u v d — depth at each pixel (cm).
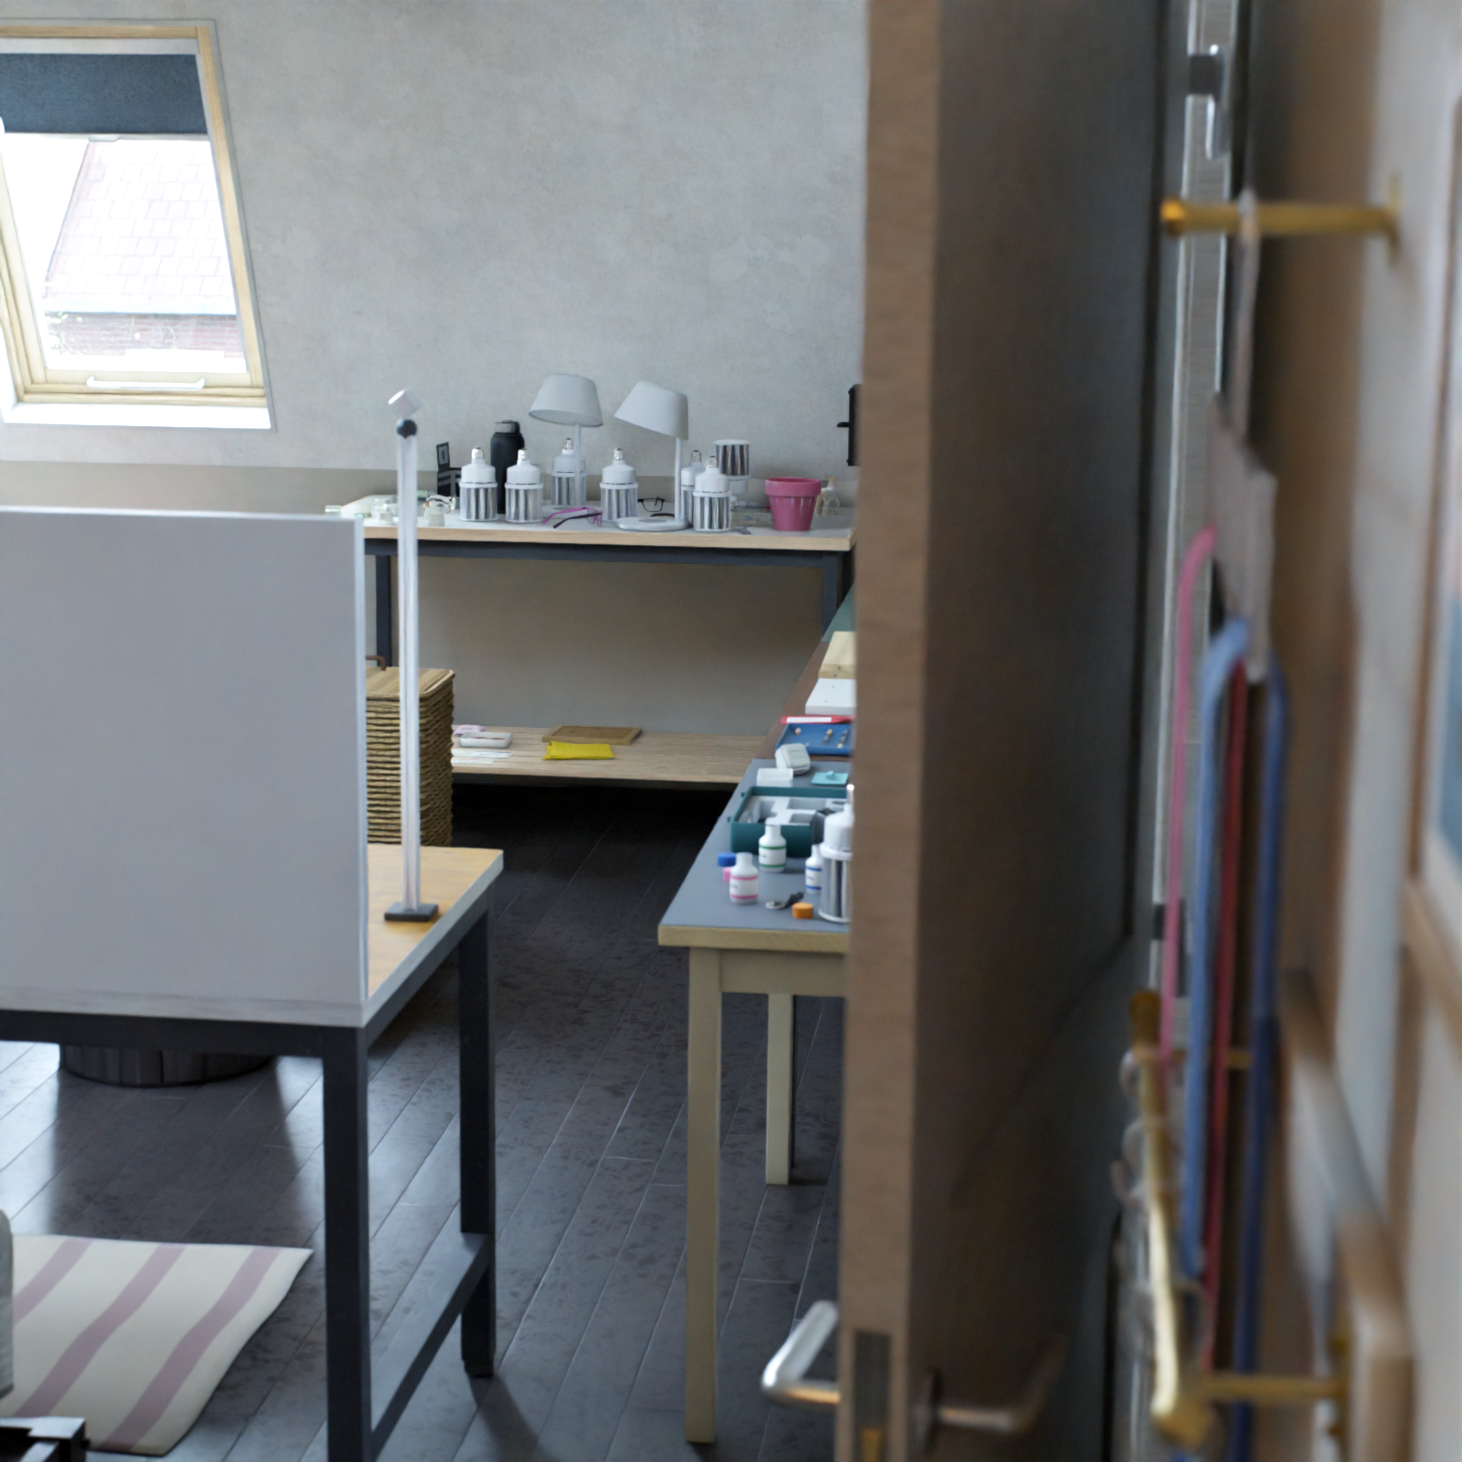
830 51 706.3
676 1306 451.1
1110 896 229.7
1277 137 191.4
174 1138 526.9
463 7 710.7
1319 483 150.0
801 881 411.2
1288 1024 138.1
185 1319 442.7
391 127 732.1
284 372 778.8
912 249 150.4
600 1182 506.5
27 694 334.4
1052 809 201.1
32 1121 535.4
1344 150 142.4
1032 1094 196.0
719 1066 394.1
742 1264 469.3
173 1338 435.4
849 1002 159.0
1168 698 339.4
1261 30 212.9
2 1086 555.7
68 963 340.1
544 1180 507.1
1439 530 86.9
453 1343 435.8
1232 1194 199.7
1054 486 193.3
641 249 744.4
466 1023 414.3
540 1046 585.3
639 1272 465.0
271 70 726.7
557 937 669.6
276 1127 533.8
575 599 793.8
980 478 169.6
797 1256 472.7
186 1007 339.8
